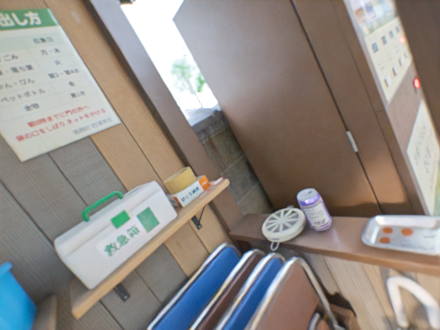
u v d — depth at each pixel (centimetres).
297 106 84.5
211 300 59.2
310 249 62.5
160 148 84.8
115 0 79.5
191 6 92.6
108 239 51.2
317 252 61.2
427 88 30.6
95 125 72.2
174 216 62.7
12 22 63.6
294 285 57.2
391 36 88.3
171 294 78.3
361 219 61.4
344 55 66.1
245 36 83.7
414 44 29.2
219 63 98.3
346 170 84.8
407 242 47.9
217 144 119.9
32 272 57.6
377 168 76.8
